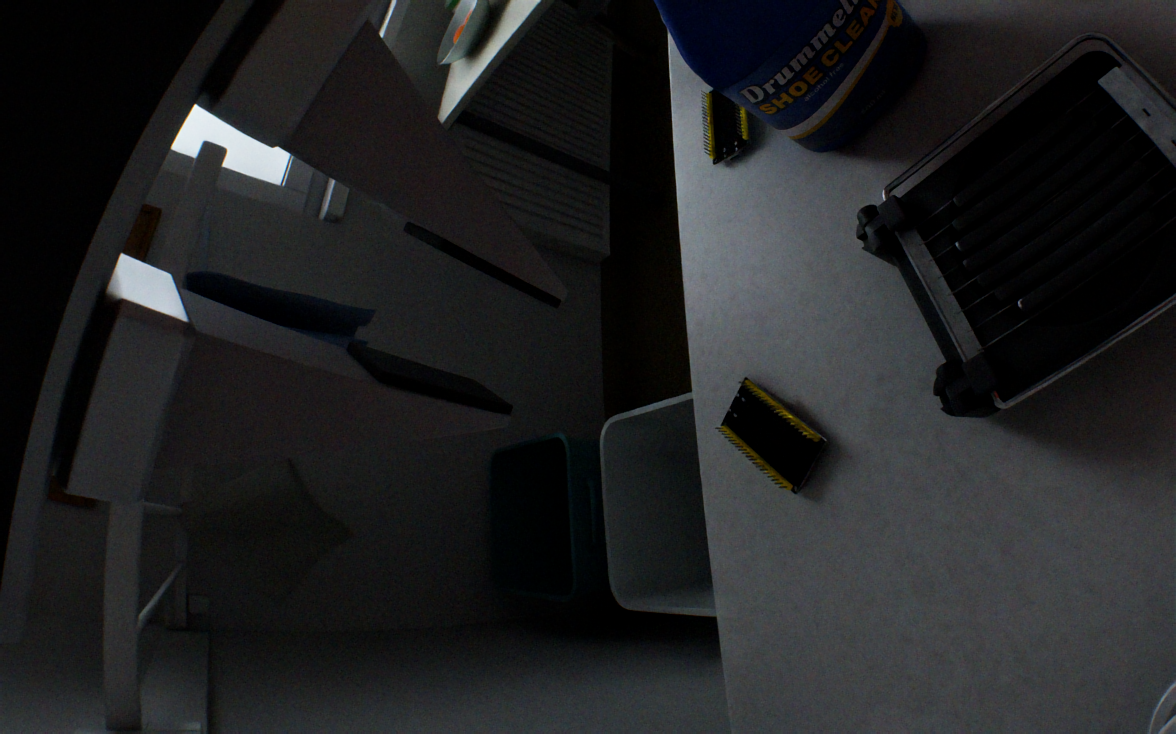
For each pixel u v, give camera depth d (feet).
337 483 3.092
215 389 0.175
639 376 5.415
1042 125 0.610
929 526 0.627
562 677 2.089
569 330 5.176
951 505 0.618
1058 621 0.494
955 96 0.765
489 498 3.636
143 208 2.538
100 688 0.897
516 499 3.764
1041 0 0.705
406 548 3.268
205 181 1.035
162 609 1.889
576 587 2.772
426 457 3.671
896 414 0.701
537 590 3.094
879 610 0.631
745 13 0.632
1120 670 0.432
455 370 4.136
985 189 0.607
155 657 1.270
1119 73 0.534
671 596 2.585
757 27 0.646
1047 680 0.476
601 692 1.873
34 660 0.863
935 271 0.631
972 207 0.610
